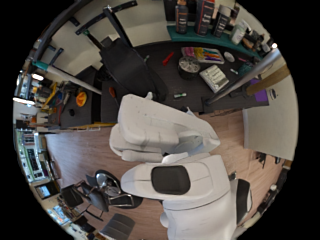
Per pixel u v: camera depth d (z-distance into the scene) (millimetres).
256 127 718
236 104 340
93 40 228
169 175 55
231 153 1036
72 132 1532
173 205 58
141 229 1130
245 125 978
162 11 167
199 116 1162
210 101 319
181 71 343
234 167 997
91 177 1383
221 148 1077
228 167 1022
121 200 1250
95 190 829
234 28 116
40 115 620
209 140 126
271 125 404
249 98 322
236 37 150
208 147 134
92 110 476
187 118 155
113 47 157
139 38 328
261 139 592
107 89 451
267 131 479
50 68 123
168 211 58
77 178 1484
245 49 183
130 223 1043
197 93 378
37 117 541
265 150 473
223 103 354
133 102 115
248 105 323
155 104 136
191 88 383
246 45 158
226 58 338
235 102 342
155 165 57
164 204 69
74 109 497
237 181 81
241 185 65
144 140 88
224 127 1089
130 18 192
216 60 359
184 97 386
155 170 53
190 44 358
